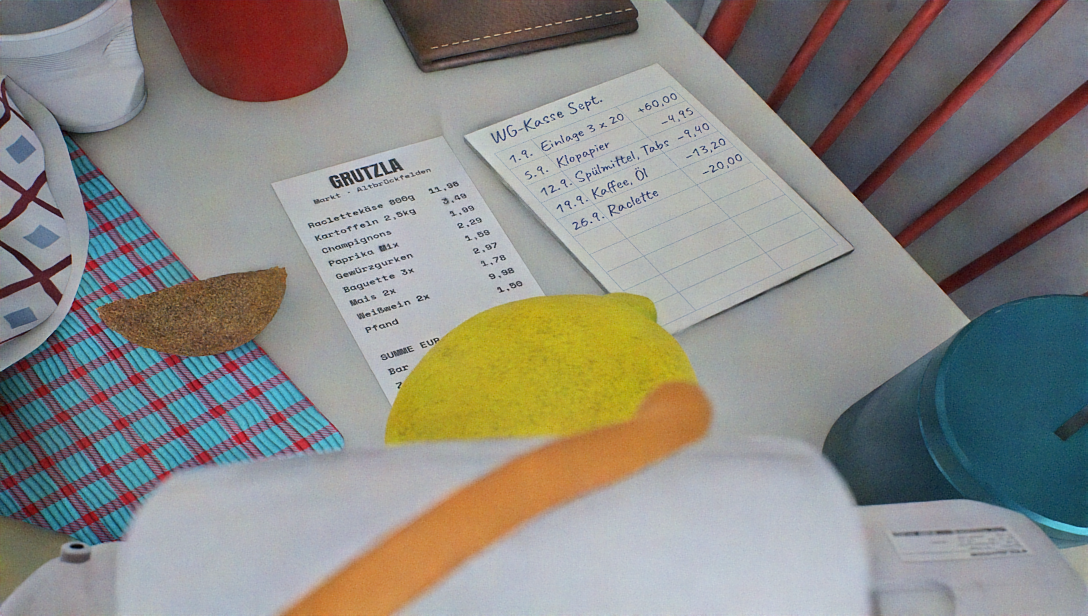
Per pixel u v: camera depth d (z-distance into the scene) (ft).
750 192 1.522
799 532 0.282
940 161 2.733
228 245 1.457
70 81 1.411
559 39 1.629
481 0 1.614
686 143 1.556
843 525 0.283
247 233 1.468
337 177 1.514
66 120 1.469
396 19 1.616
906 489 1.103
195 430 1.322
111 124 1.519
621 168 1.528
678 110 1.583
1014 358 1.015
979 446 0.971
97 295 1.400
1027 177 2.469
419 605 0.277
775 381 1.409
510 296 1.444
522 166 1.521
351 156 1.536
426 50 1.563
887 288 1.484
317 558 0.279
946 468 0.996
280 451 1.316
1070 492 0.954
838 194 1.553
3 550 0.938
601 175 1.521
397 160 1.532
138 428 1.319
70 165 1.396
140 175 1.502
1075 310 1.044
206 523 0.286
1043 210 2.484
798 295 1.470
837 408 1.396
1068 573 0.596
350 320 1.414
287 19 1.389
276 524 0.283
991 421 0.983
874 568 0.620
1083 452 0.973
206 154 1.525
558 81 1.620
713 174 1.533
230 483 0.302
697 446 0.312
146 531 0.286
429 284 1.446
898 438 1.088
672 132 1.563
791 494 0.287
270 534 0.282
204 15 1.344
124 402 1.333
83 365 1.353
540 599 0.277
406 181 1.517
